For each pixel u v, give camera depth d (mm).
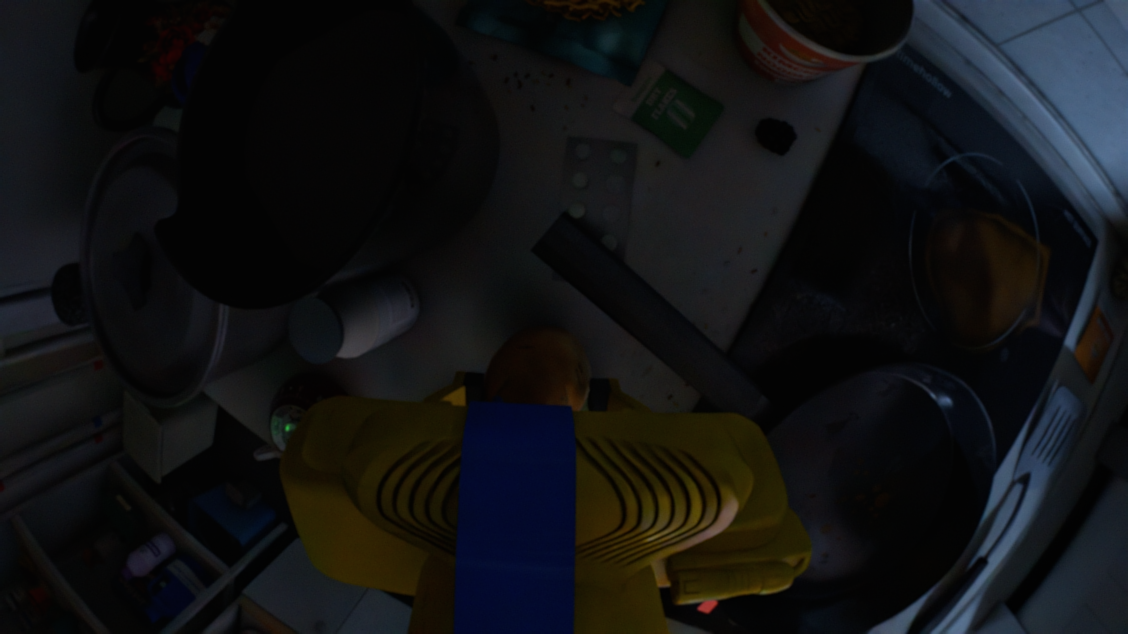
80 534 1126
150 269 261
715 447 100
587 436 101
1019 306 268
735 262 308
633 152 304
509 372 241
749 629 300
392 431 98
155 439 1156
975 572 297
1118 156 176
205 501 1325
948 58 251
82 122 306
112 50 199
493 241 329
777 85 281
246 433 1463
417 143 169
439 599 108
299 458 155
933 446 295
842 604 317
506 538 87
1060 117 208
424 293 343
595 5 242
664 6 270
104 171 252
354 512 143
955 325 282
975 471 269
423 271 340
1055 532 310
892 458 302
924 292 283
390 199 168
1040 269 259
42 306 338
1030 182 249
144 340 266
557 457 95
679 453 98
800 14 210
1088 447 289
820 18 211
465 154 226
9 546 737
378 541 148
